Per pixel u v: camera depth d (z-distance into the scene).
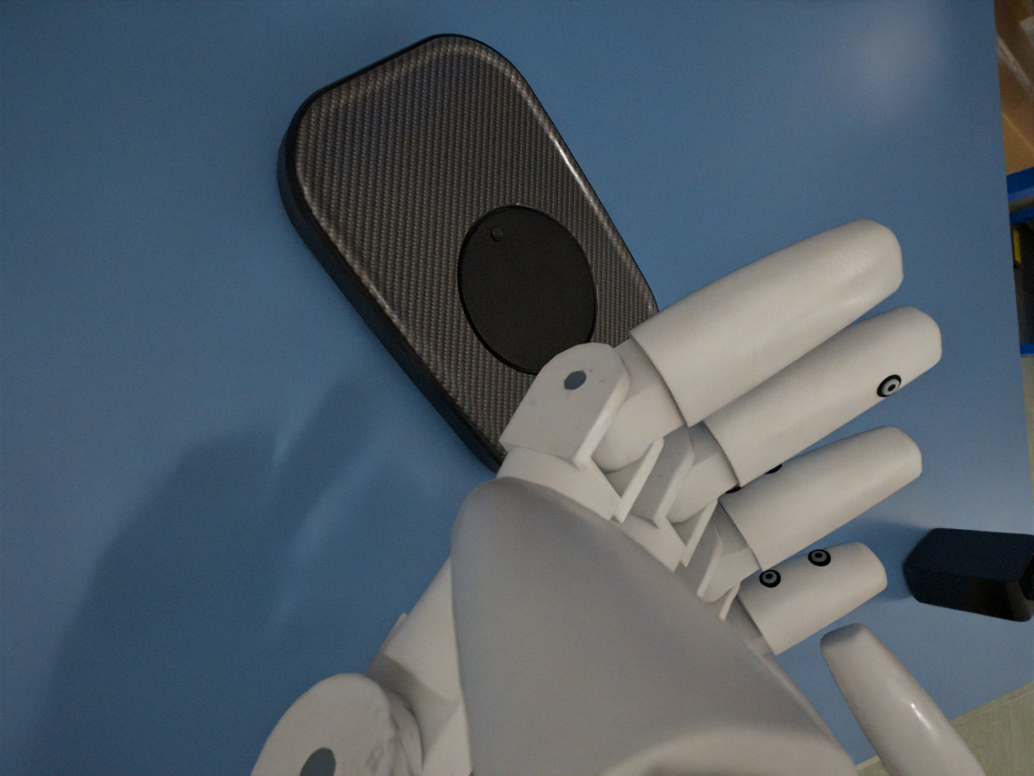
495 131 0.169
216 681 0.128
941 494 0.361
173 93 0.134
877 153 0.354
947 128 0.428
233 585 0.132
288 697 0.136
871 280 0.064
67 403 0.118
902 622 0.315
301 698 0.055
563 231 0.180
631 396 0.065
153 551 0.124
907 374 0.078
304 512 0.142
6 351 0.113
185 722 0.124
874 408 0.321
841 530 0.288
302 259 0.147
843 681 0.106
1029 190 1.334
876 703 0.104
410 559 0.156
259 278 0.141
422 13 0.175
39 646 0.112
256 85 0.145
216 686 0.128
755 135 0.277
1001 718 2.185
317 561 0.143
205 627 0.128
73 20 0.125
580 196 0.186
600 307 0.187
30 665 0.111
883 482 0.088
